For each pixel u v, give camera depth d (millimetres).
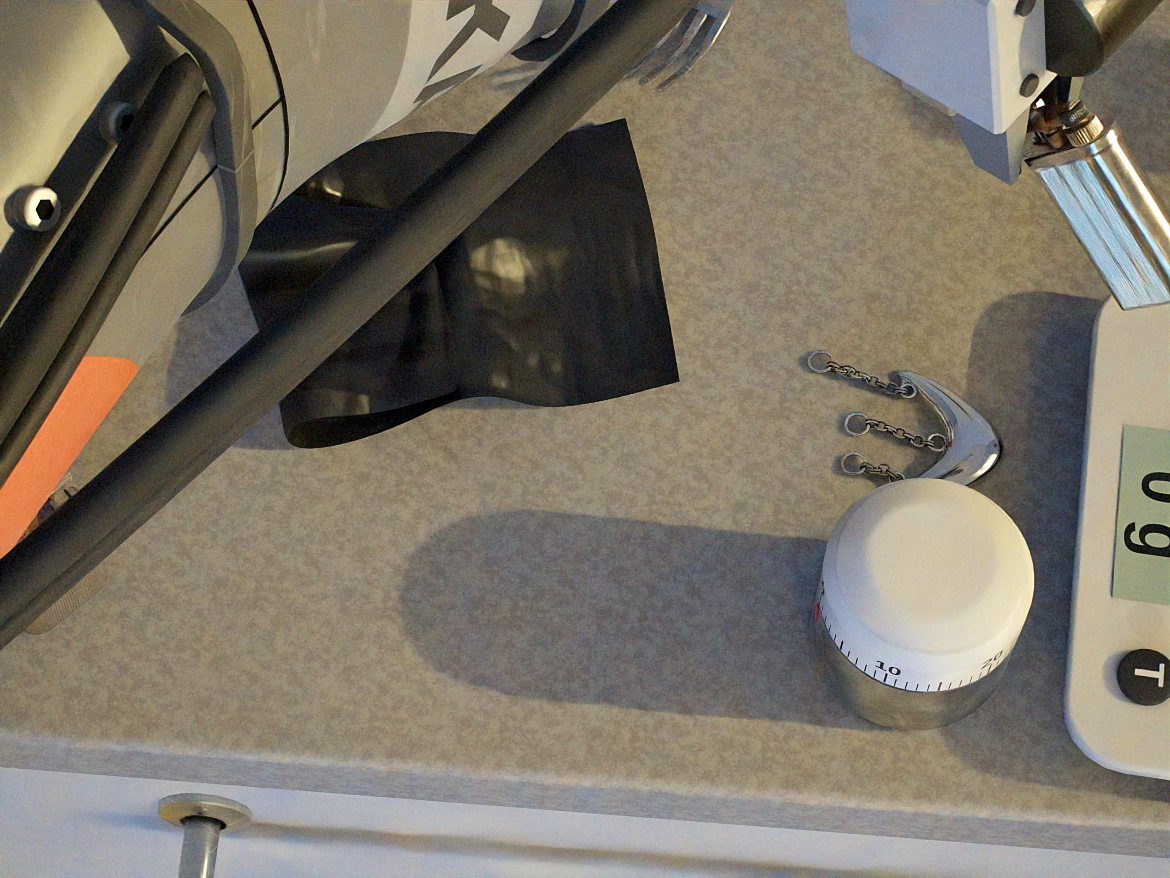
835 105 996
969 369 951
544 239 961
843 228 974
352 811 985
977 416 938
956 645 844
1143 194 774
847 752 891
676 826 974
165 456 328
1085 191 781
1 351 381
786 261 968
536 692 898
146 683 896
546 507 926
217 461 930
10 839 1039
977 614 846
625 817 969
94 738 888
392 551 918
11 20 391
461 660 902
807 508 928
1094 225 788
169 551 916
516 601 911
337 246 954
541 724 893
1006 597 850
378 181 962
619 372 943
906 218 976
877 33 726
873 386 945
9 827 1027
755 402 944
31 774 975
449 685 898
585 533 922
